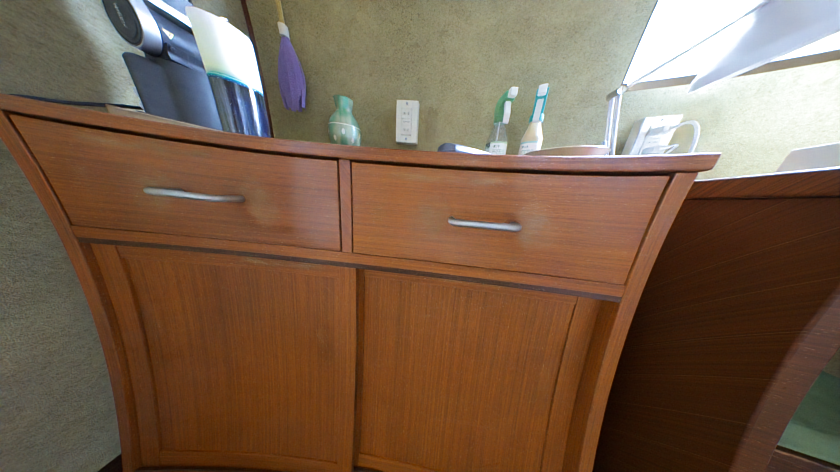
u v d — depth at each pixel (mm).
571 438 382
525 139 554
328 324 384
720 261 290
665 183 258
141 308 418
